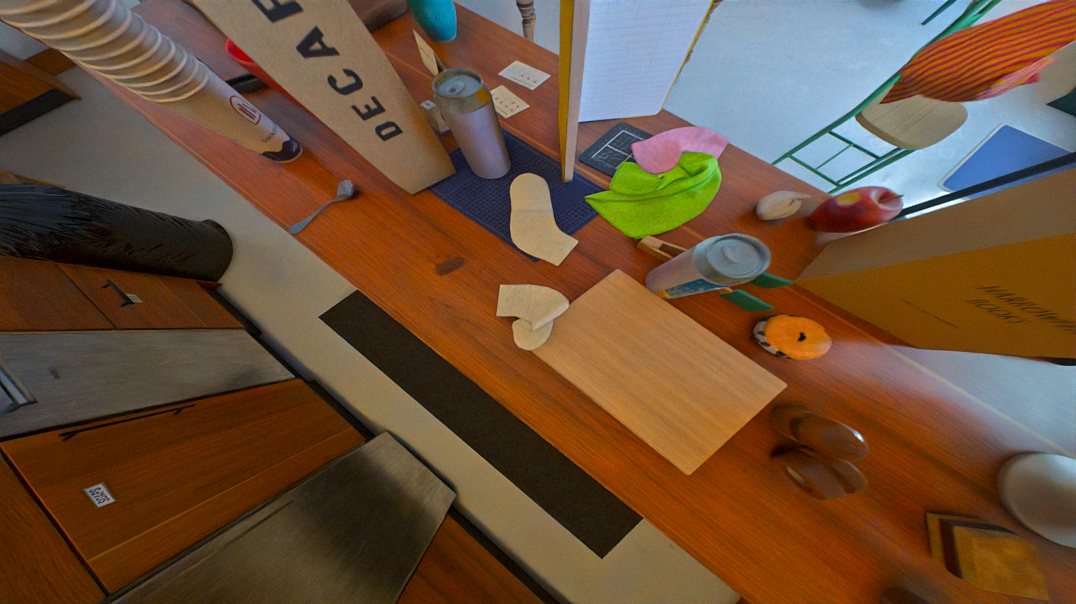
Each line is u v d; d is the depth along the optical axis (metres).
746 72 1.534
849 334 0.291
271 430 0.826
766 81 1.515
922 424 0.269
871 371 0.282
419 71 0.396
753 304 0.276
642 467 0.265
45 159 1.502
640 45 0.271
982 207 0.199
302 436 0.872
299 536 0.622
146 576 0.477
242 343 1.060
